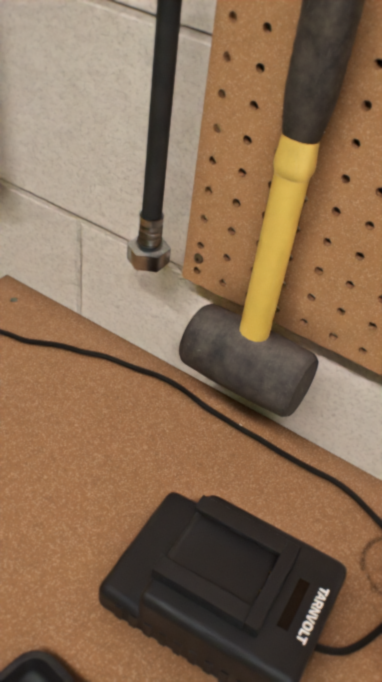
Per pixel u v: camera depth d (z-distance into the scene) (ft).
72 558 1.739
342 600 1.737
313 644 1.486
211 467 1.999
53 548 1.754
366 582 1.782
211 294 2.041
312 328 1.788
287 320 1.821
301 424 2.119
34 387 2.152
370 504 1.966
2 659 1.540
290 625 1.501
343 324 1.725
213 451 2.044
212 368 1.767
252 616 1.467
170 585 1.524
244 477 1.986
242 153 1.627
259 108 1.540
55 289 2.456
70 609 1.642
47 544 1.760
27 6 1.858
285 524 1.884
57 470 1.931
